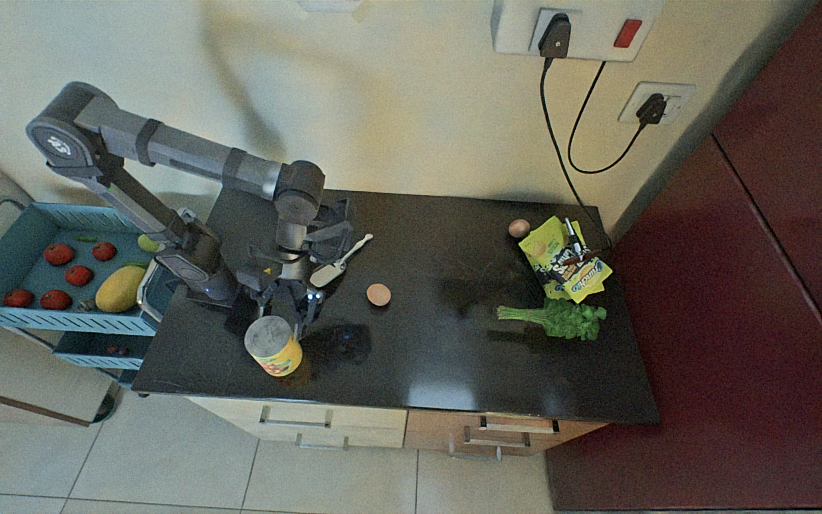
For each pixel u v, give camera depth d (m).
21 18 0.667
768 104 0.593
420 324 0.774
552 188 0.938
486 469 1.394
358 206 0.945
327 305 0.790
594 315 0.720
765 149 0.593
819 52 0.522
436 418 0.884
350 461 1.392
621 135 0.800
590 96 0.731
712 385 0.665
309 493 1.332
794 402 0.525
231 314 0.771
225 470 1.362
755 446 0.578
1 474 1.330
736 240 0.635
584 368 0.735
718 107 0.736
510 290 0.826
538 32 0.543
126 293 0.892
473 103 0.757
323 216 0.583
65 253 0.981
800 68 0.546
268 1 0.623
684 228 0.758
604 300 0.821
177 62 0.719
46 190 1.046
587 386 0.716
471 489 1.357
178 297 0.788
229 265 0.836
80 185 1.022
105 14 0.654
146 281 0.800
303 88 0.749
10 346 1.040
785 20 0.606
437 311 0.792
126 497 1.306
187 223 0.668
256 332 0.646
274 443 1.416
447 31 0.647
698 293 0.711
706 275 0.694
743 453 0.597
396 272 0.841
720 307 0.659
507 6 0.526
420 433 1.061
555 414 0.686
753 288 0.598
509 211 0.954
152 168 0.954
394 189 0.971
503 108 0.763
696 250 0.723
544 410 0.689
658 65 0.675
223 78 0.741
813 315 0.508
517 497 1.348
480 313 0.793
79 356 1.069
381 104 0.770
